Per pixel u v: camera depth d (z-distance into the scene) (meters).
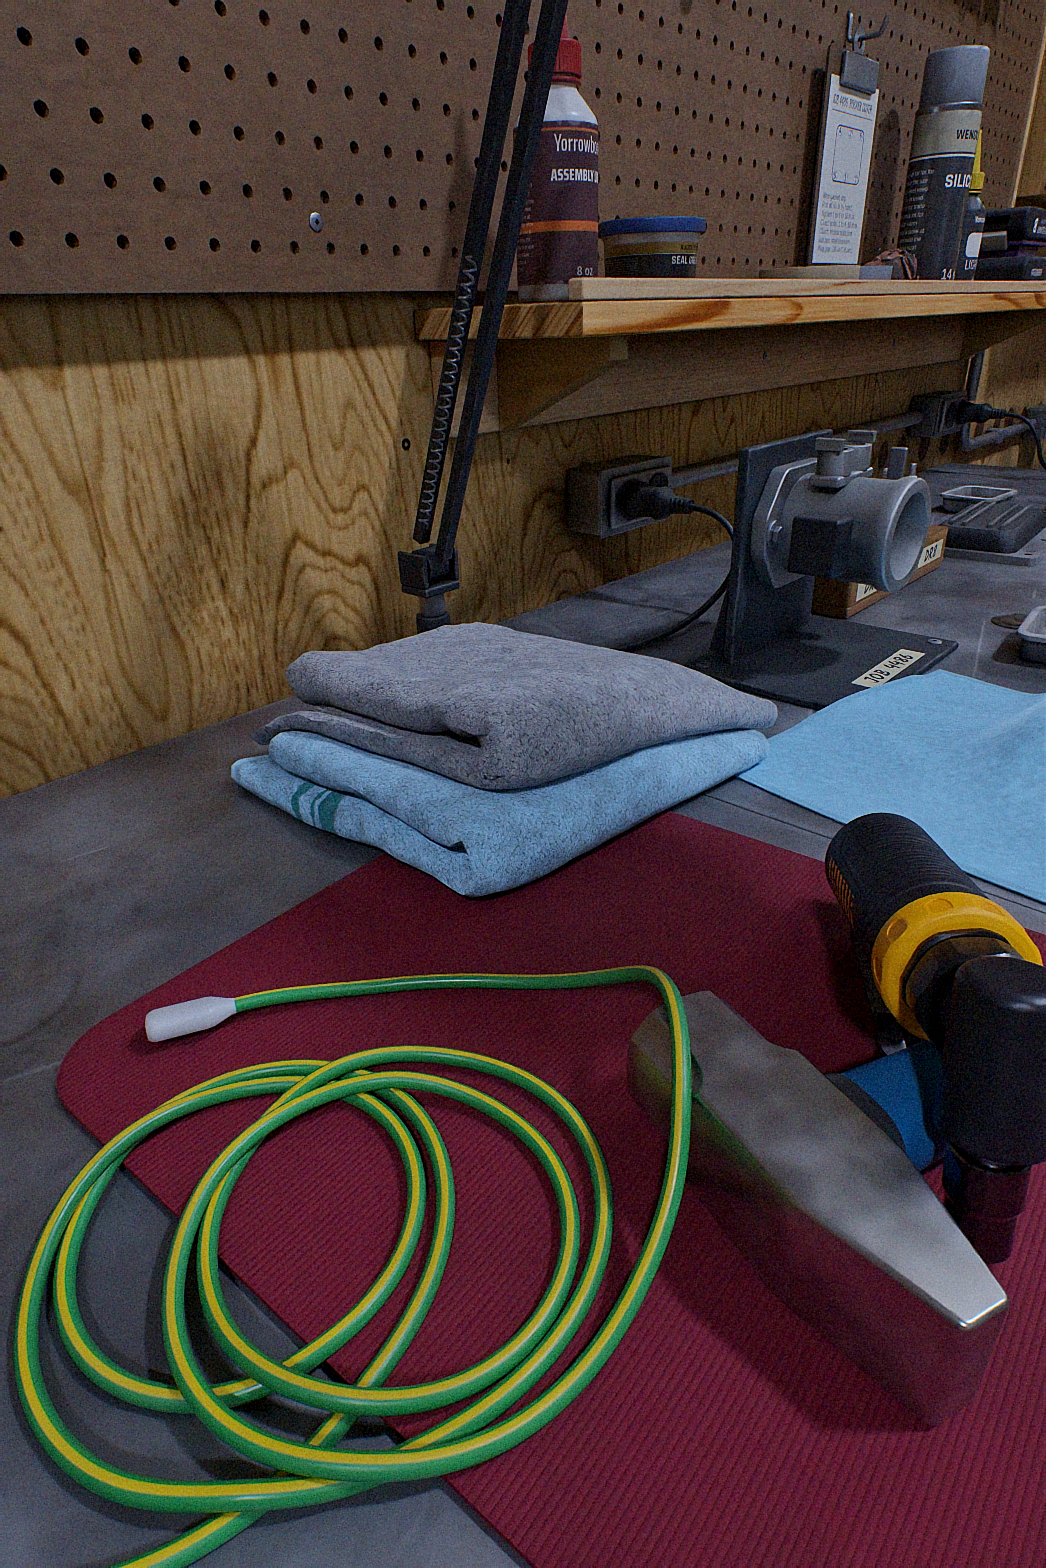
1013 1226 0.226
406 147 0.538
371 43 0.503
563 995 0.331
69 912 0.394
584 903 0.382
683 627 0.688
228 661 0.579
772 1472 0.193
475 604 0.734
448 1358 0.216
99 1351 0.219
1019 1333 0.217
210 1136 0.278
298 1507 0.188
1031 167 1.280
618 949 0.354
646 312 0.557
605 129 0.652
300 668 0.477
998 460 1.638
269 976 0.346
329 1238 0.246
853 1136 0.225
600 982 0.314
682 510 0.732
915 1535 0.182
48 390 0.456
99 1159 0.260
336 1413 0.202
